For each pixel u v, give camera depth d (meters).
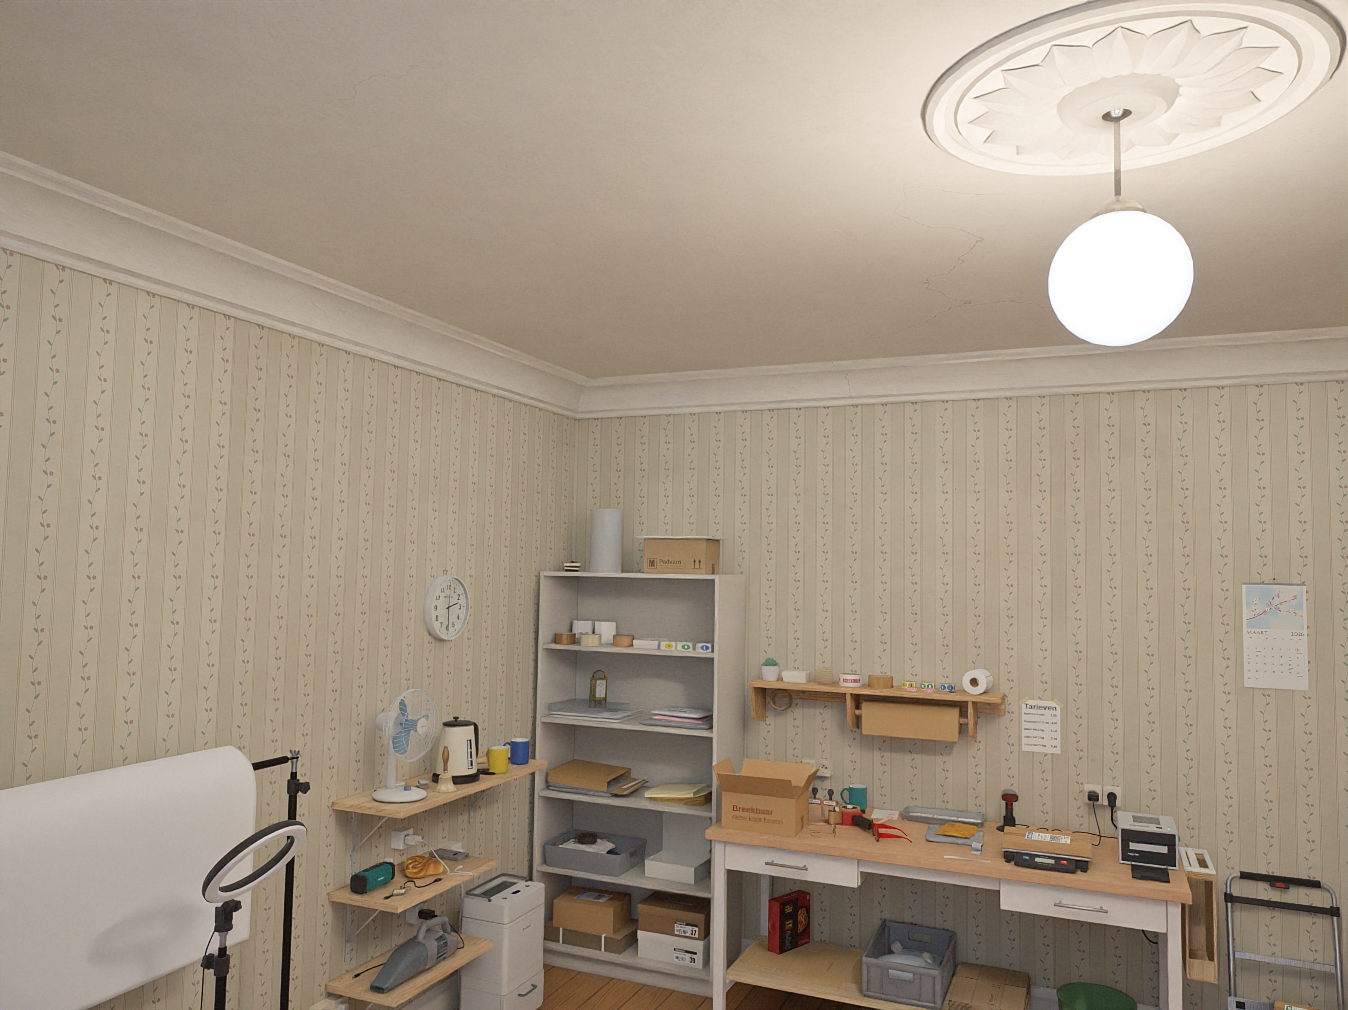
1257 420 3.816
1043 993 3.890
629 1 1.597
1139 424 3.980
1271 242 2.695
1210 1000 3.749
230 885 2.372
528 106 1.969
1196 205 2.435
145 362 2.751
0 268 2.388
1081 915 3.341
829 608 4.435
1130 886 3.262
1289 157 2.148
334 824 3.413
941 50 1.731
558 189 2.401
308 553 3.314
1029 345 3.963
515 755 4.075
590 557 4.671
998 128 1.980
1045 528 4.096
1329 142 2.071
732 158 2.202
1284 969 3.662
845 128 2.043
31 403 2.455
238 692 3.037
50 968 2.211
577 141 2.128
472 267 3.046
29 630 2.444
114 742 2.653
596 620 4.868
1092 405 4.055
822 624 4.443
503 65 1.809
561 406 4.843
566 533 4.933
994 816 4.100
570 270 3.059
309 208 2.559
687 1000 4.151
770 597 4.549
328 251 2.912
